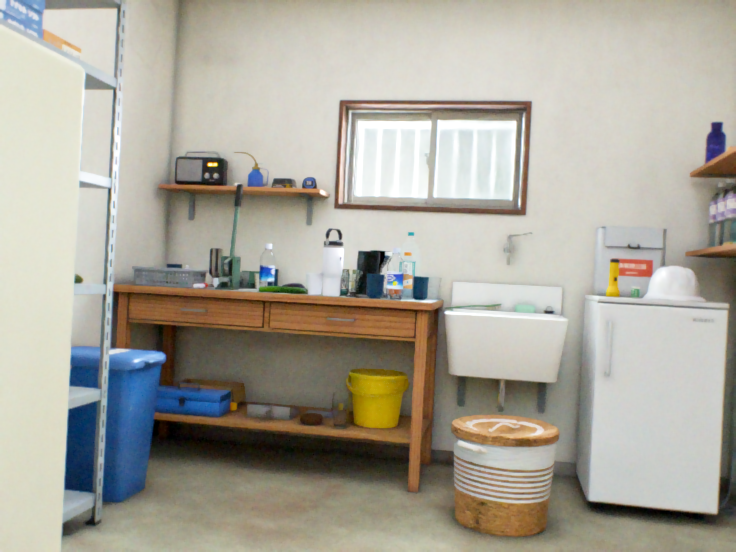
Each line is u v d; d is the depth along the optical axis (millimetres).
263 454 3532
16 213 338
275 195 3692
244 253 3745
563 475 3428
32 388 356
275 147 3717
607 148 3407
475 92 3525
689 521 2840
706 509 2792
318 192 3476
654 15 3371
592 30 3423
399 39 3598
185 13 3816
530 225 3472
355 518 2673
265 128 3728
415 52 3583
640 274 3134
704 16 3329
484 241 3513
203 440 3754
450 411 3538
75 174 382
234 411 3430
